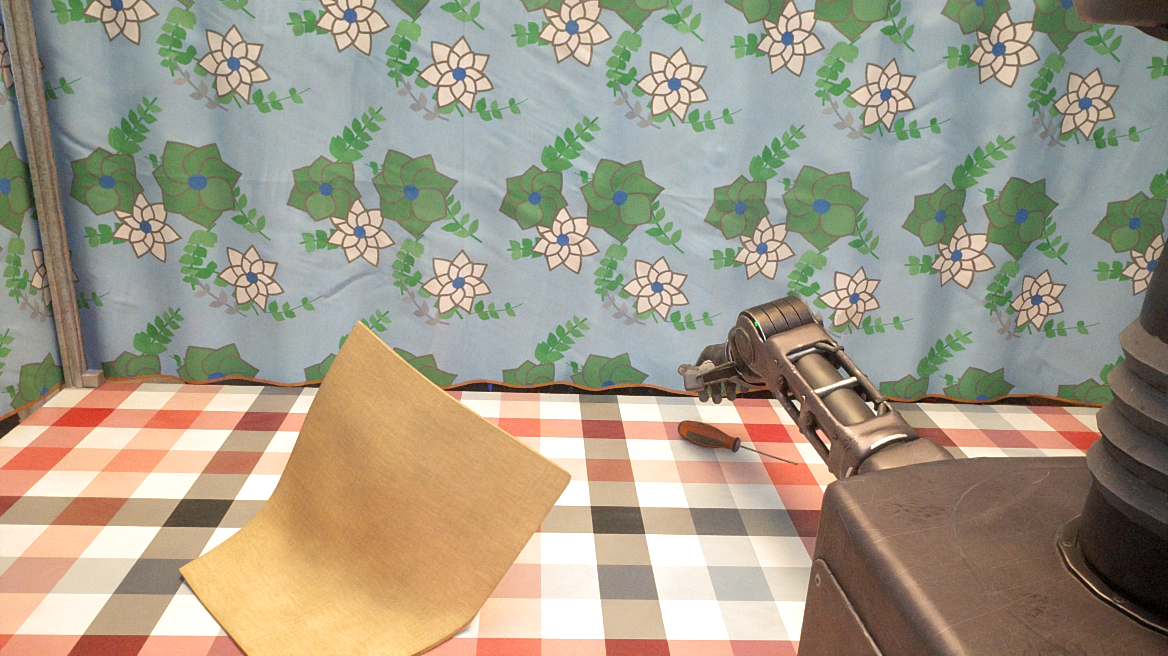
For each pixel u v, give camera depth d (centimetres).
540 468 66.8
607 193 107.5
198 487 88.5
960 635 21.1
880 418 68.8
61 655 65.3
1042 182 109.8
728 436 100.7
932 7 101.9
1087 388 119.1
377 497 69.3
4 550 77.1
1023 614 22.0
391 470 68.2
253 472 91.9
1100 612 22.2
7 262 98.5
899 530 25.4
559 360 116.6
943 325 116.4
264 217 105.4
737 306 112.9
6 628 67.8
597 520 86.4
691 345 114.2
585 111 104.5
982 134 107.8
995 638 21.0
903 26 102.7
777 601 75.7
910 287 112.9
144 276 108.8
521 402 111.6
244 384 195.9
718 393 101.5
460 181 106.7
